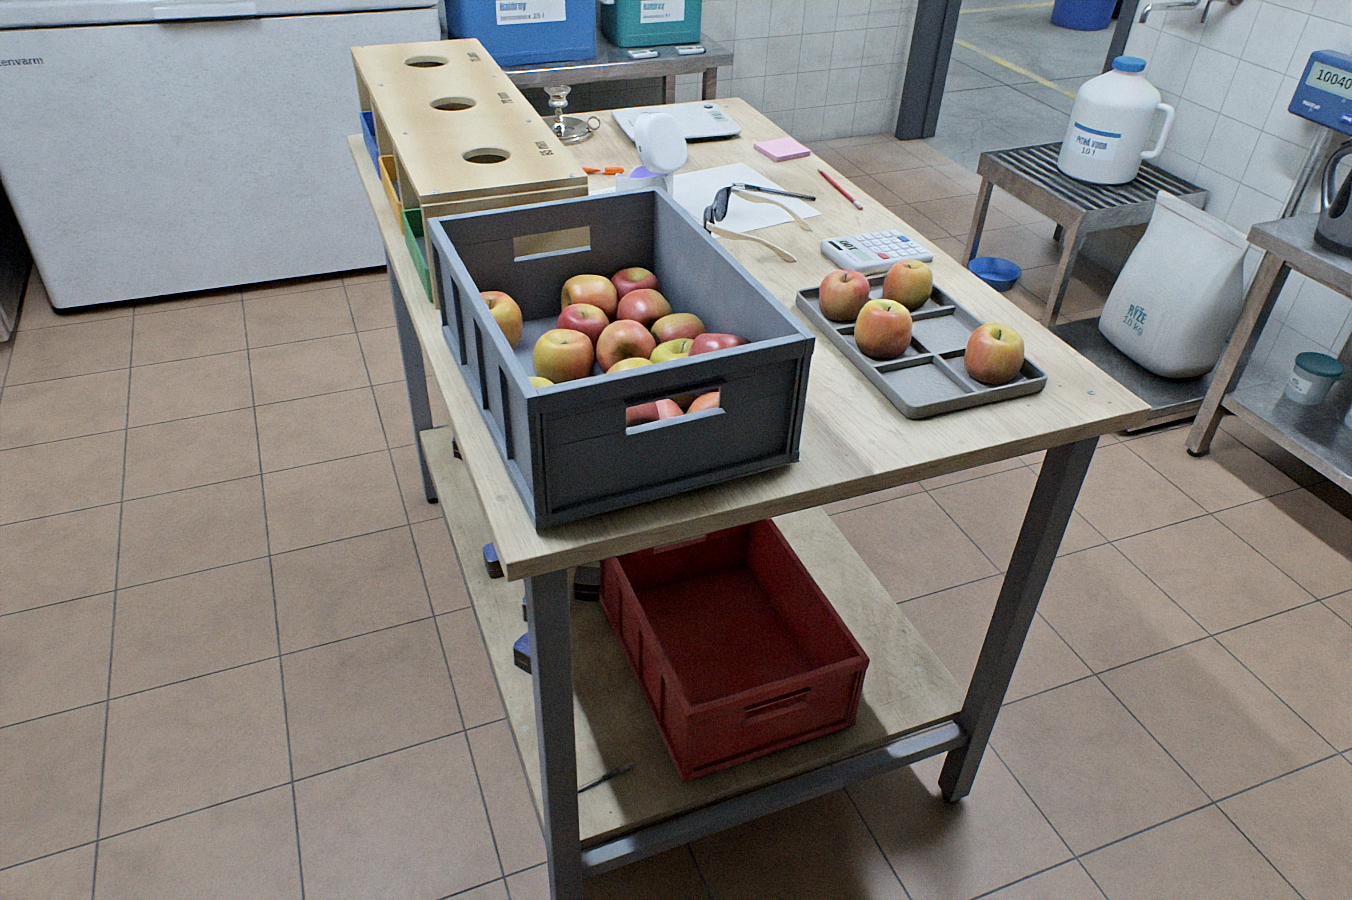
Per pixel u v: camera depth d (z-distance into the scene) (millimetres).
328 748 1777
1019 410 1182
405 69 1628
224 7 2564
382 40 2781
